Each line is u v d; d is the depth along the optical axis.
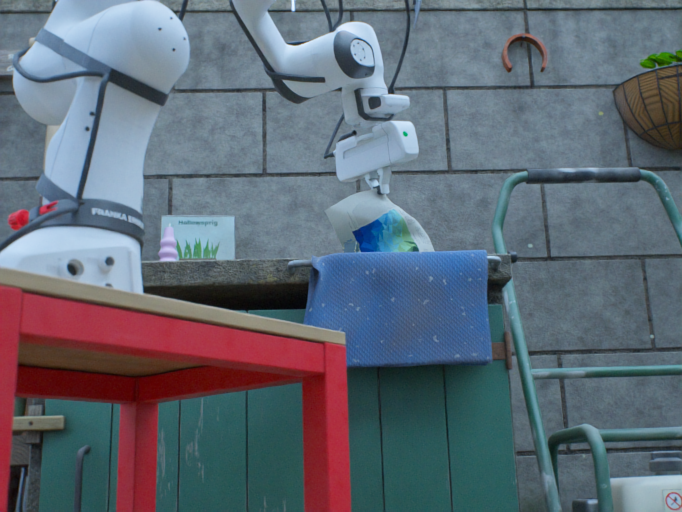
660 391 1.929
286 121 2.065
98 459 1.313
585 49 2.154
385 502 1.315
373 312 1.327
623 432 1.640
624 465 1.881
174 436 1.328
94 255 0.906
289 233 1.990
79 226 0.918
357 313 1.317
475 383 1.371
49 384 1.077
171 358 0.826
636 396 1.924
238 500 1.306
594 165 2.070
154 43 0.952
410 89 2.106
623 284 1.993
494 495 1.325
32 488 1.317
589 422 1.904
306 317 1.347
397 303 1.324
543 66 2.095
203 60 2.099
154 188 2.005
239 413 1.341
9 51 2.056
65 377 1.097
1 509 0.640
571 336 1.955
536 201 2.039
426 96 2.099
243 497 1.308
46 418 1.310
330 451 0.946
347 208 1.508
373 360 1.307
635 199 2.051
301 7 2.143
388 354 1.307
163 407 1.339
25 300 0.690
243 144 2.045
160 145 2.035
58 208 0.871
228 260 1.392
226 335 0.858
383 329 1.319
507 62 2.095
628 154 2.085
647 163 2.077
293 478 1.319
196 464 1.318
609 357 1.945
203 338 0.833
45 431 1.321
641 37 2.171
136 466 1.154
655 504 1.400
